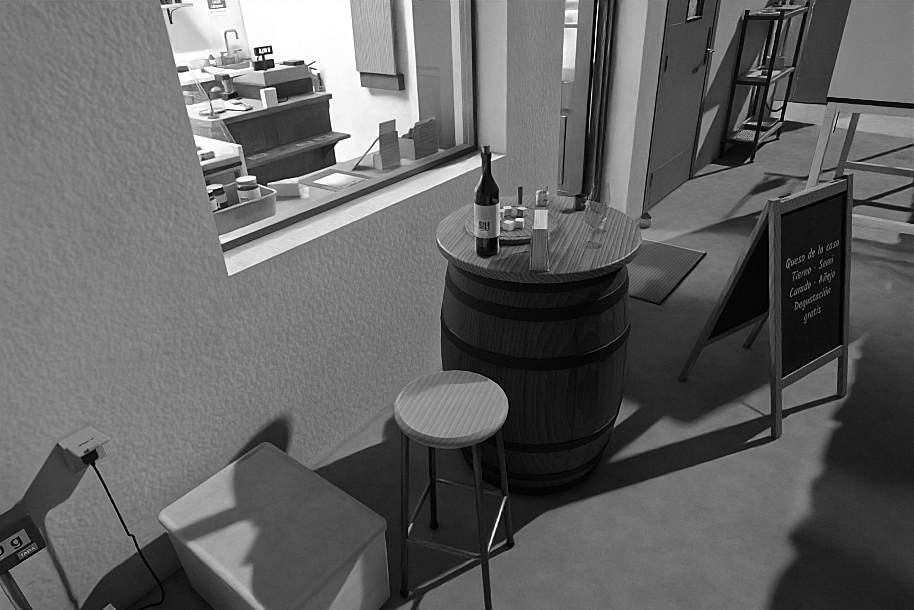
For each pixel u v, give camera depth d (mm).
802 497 2124
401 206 2342
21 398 1453
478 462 1524
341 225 2133
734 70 5302
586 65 3858
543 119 2995
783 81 7509
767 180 5033
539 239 1641
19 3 1240
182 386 1795
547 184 3212
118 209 1509
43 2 1271
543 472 2073
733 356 2877
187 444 1867
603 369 1901
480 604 1821
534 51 2766
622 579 1875
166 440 1804
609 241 1845
